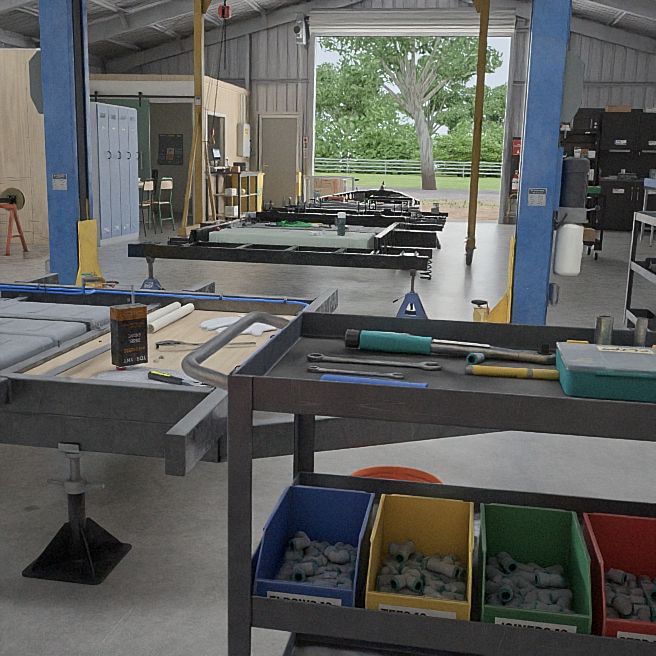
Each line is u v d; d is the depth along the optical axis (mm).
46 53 5213
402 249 6704
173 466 1838
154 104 16788
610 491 2959
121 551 2401
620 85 15304
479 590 1198
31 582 2231
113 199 10620
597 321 1374
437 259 9932
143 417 2202
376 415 1045
